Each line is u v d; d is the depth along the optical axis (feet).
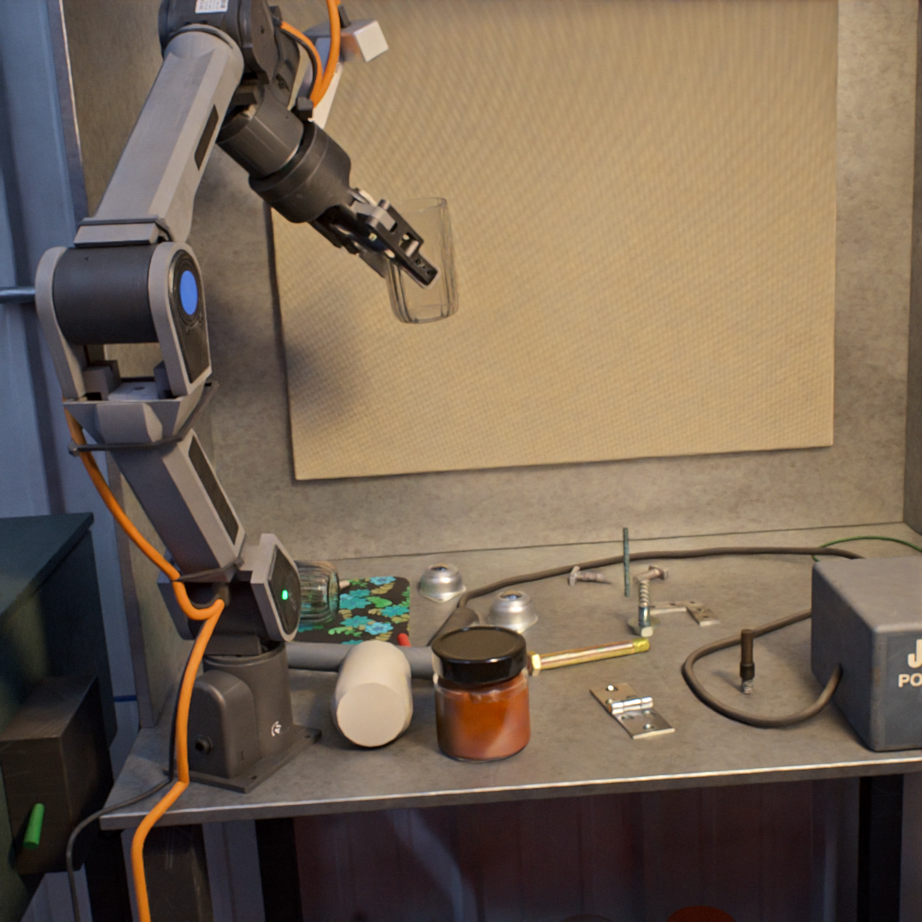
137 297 2.403
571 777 3.000
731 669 3.548
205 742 3.039
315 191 3.300
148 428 2.502
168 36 2.993
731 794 5.166
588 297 4.443
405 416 4.520
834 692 3.160
